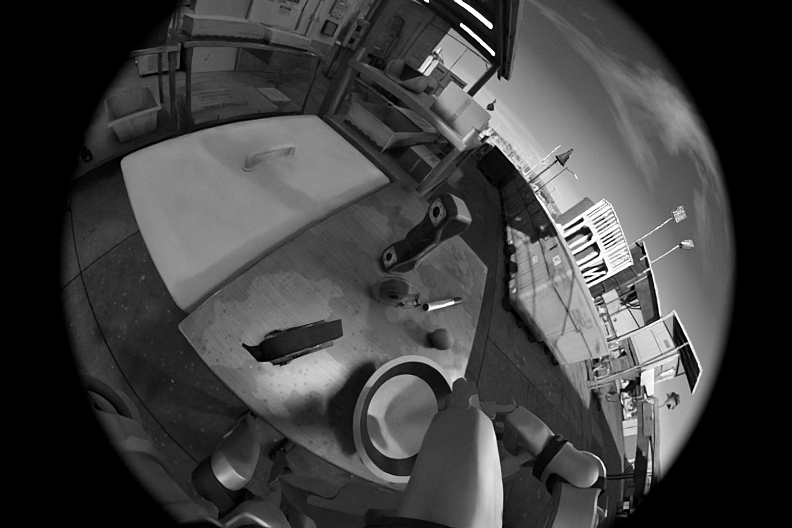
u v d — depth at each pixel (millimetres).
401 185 652
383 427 242
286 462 445
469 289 582
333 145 610
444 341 369
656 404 1814
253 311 239
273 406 193
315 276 327
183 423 405
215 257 255
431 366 290
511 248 3305
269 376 211
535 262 2382
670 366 2039
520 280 2412
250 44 648
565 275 1724
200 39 386
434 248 363
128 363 336
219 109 959
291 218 384
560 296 1861
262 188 374
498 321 2210
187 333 166
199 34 354
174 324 581
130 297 449
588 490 61
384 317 368
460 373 402
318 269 337
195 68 1137
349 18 3257
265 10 1106
